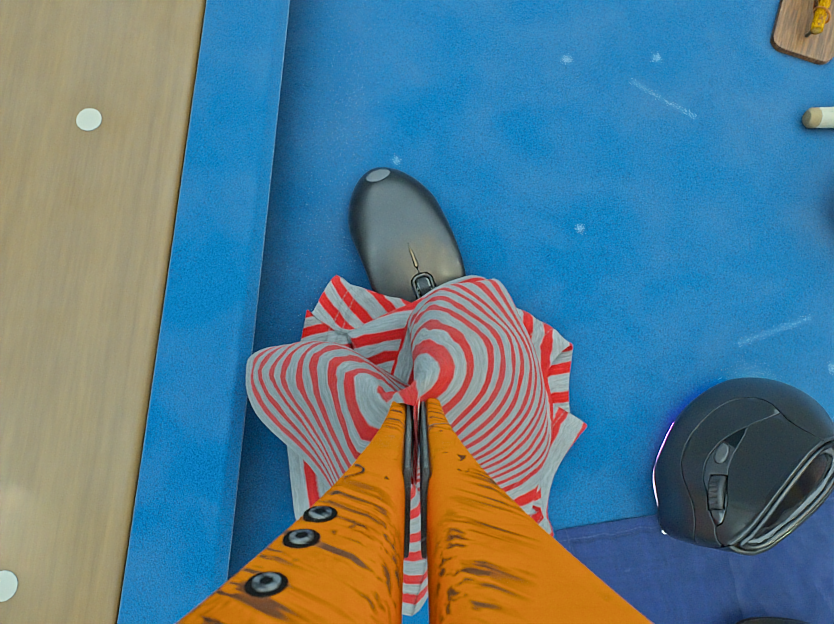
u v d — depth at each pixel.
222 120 0.349
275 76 0.359
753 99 0.414
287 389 0.228
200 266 0.329
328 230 0.381
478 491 0.091
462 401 0.162
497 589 0.066
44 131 0.342
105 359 0.316
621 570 0.343
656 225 0.391
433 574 0.078
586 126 0.404
